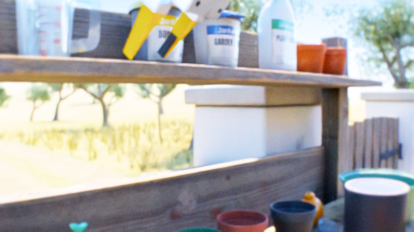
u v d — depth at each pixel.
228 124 1.171
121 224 0.677
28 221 0.561
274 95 1.042
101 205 0.649
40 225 0.574
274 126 1.084
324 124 1.158
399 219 0.504
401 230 0.508
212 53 0.678
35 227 0.569
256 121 1.078
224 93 1.144
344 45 1.131
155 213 0.728
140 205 0.704
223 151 1.193
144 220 0.711
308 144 1.211
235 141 1.149
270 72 0.691
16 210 0.548
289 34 0.829
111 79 0.528
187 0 0.342
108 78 0.501
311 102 1.176
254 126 1.085
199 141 1.286
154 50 0.587
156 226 0.730
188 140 10.078
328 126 1.147
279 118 1.100
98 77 0.473
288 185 1.024
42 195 0.580
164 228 0.743
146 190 0.713
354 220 0.531
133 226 0.694
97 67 0.462
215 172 0.834
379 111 2.162
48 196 0.584
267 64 0.809
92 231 0.637
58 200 0.596
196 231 0.641
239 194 0.889
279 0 0.823
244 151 1.120
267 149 1.065
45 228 0.580
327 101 1.147
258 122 1.072
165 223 0.744
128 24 0.678
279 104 1.067
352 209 0.535
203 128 1.267
